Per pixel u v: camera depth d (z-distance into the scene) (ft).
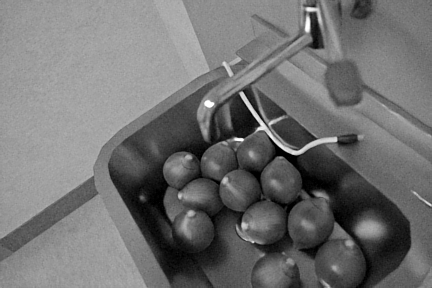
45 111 4.460
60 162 5.012
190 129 2.439
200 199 2.146
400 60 1.497
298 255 2.041
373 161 1.743
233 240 2.190
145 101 5.152
